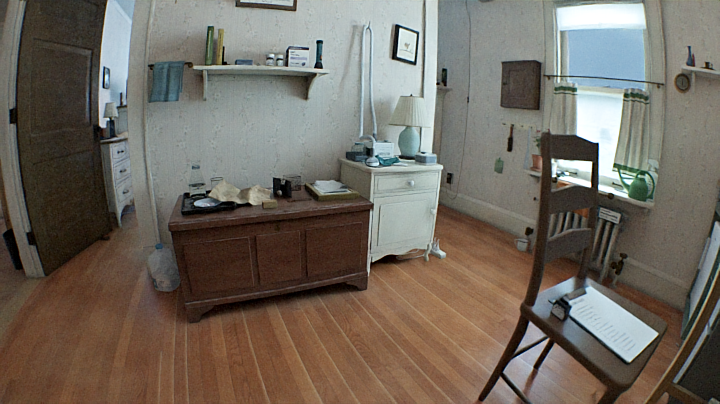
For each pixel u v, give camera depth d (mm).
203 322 1157
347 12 1618
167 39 1204
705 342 398
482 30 2370
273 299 1406
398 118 1772
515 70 2046
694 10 638
